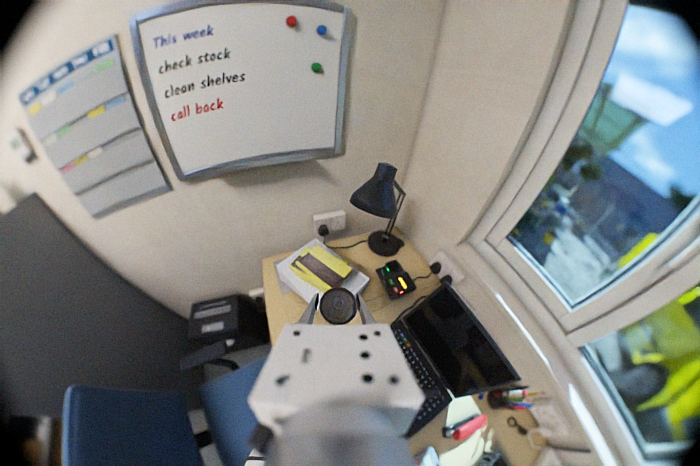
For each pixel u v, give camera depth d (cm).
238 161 39.3
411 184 72.0
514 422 22.7
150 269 43.7
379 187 37.1
